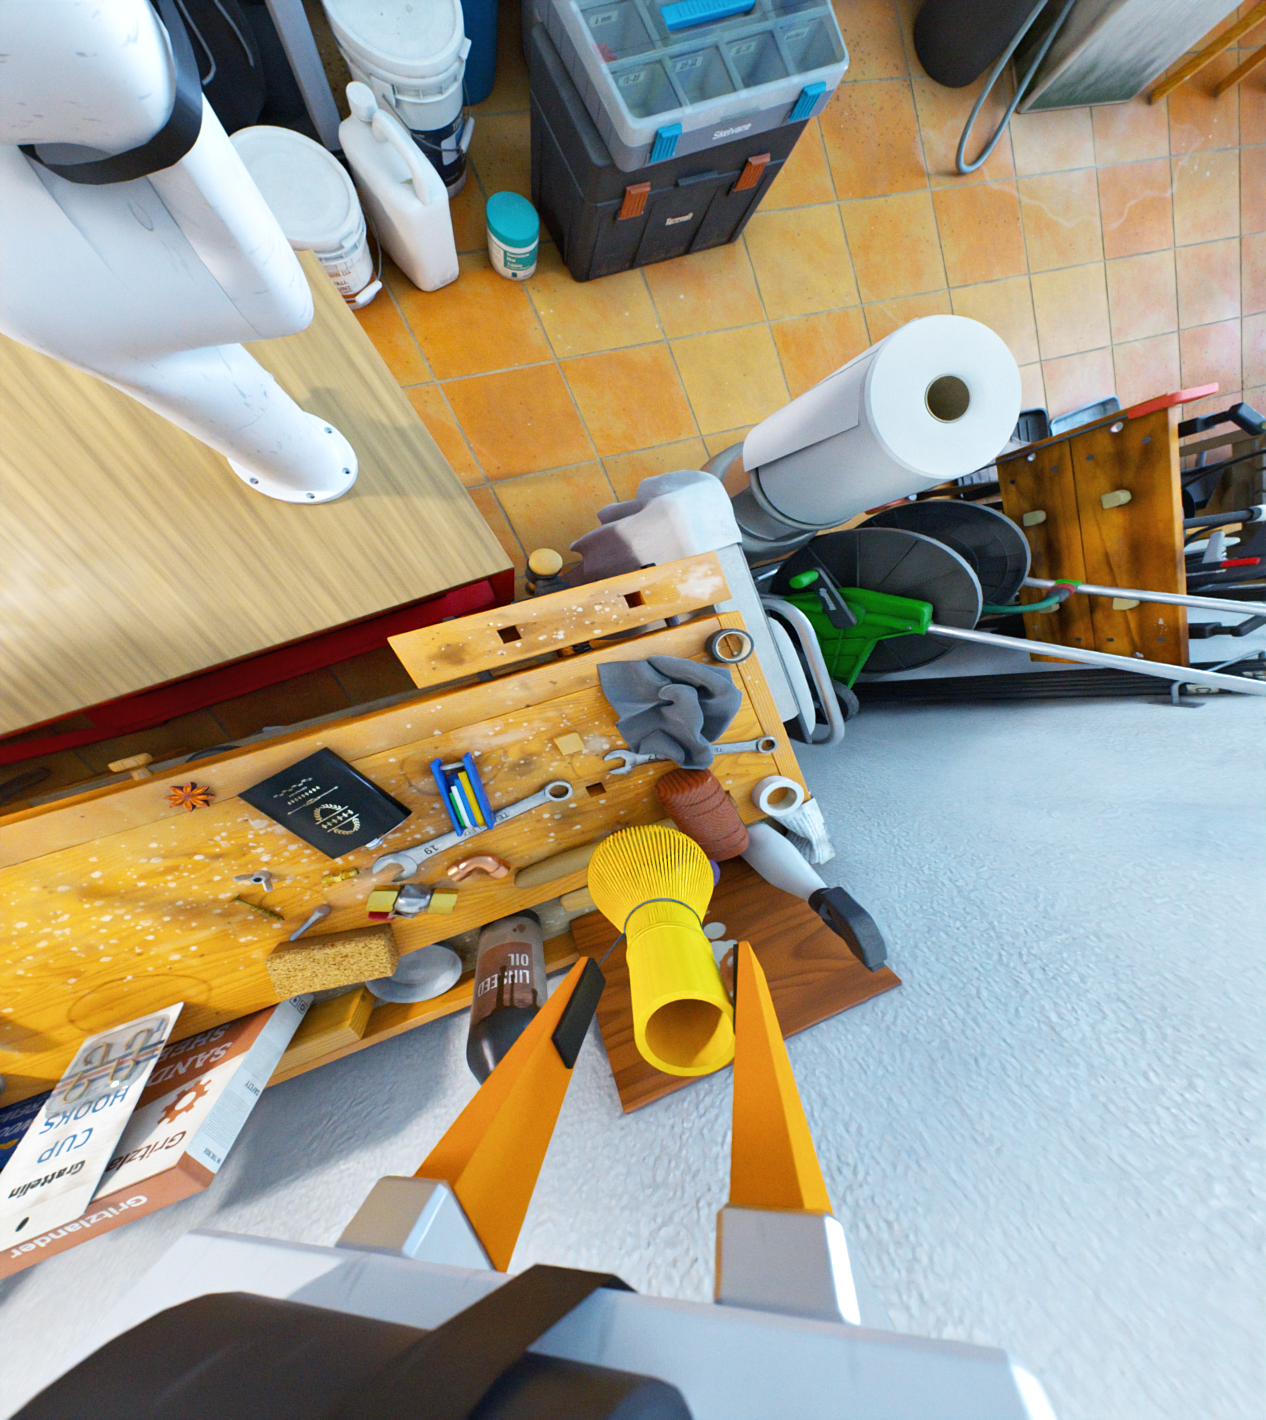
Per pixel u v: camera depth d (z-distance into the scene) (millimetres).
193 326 249
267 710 1165
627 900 167
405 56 765
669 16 744
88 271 214
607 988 482
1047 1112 314
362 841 423
